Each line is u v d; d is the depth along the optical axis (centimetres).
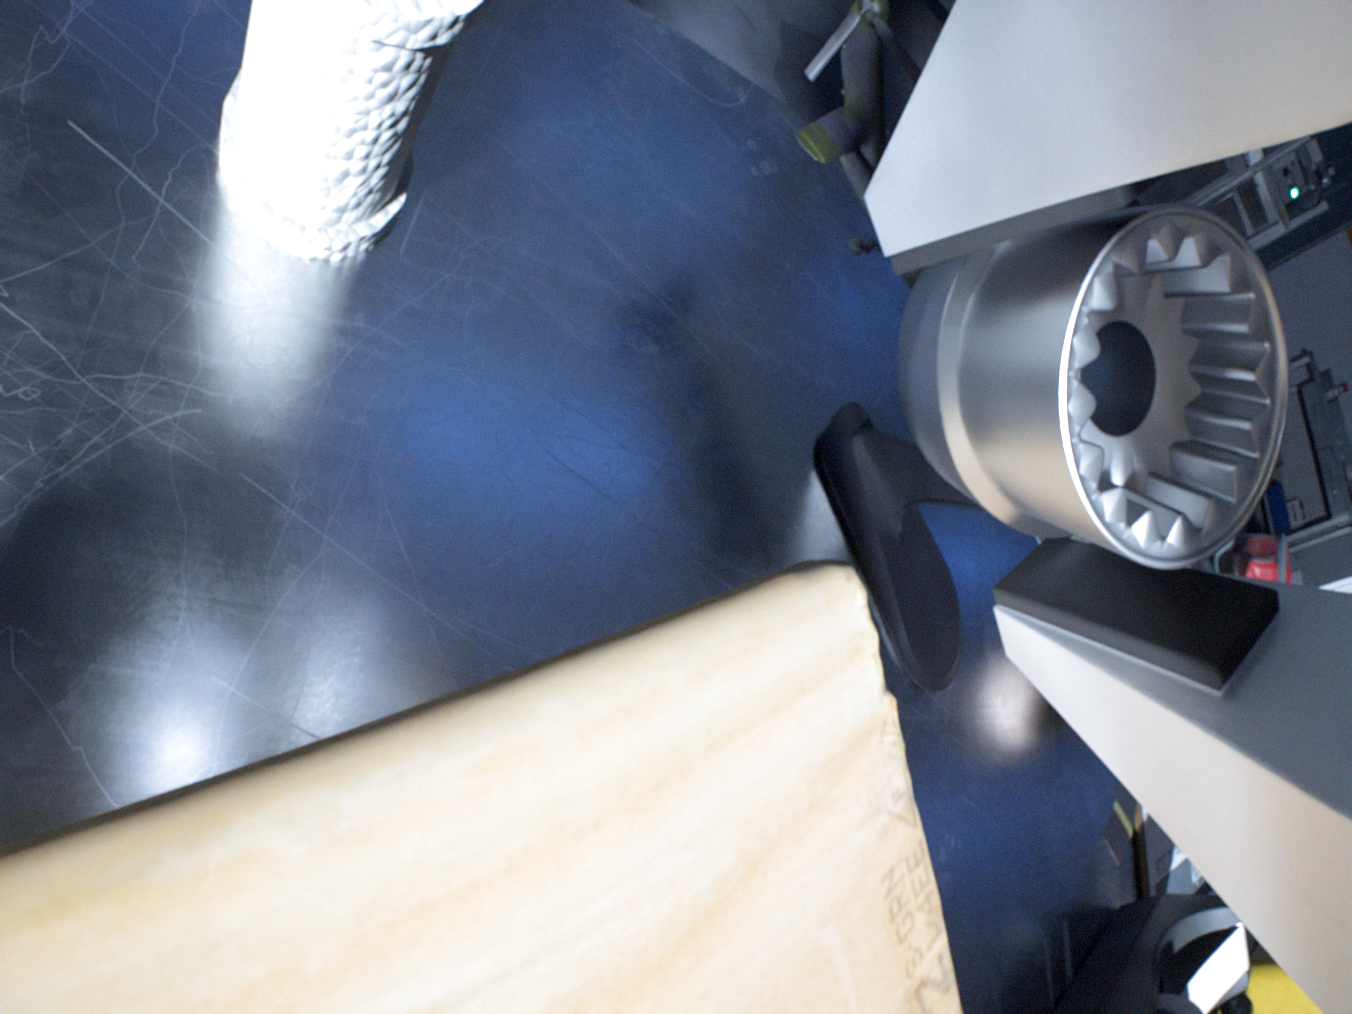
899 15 264.2
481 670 16.0
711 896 7.8
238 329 14.1
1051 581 7.5
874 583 24.8
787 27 205.1
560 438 18.6
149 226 13.2
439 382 16.8
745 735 8.6
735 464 22.2
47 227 11.9
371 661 14.5
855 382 27.1
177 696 12.1
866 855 9.4
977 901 25.2
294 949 5.2
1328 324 513.4
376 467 15.5
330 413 15.1
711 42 178.8
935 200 6.0
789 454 23.9
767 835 8.4
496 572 16.7
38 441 11.2
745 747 8.5
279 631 13.5
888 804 9.8
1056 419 5.3
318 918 5.4
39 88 12.1
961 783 26.0
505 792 6.7
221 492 13.3
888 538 25.4
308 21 10.9
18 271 11.4
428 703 6.8
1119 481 6.4
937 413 7.8
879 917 9.3
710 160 24.9
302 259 15.3
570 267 20.0
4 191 11.4
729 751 8.4
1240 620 5.2
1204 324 5.6
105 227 12.6
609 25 23.3
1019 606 7.7
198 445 13.2
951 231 6.0
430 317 17.0
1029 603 7.5
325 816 5.7
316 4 10.3
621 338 20.6
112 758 11.1
